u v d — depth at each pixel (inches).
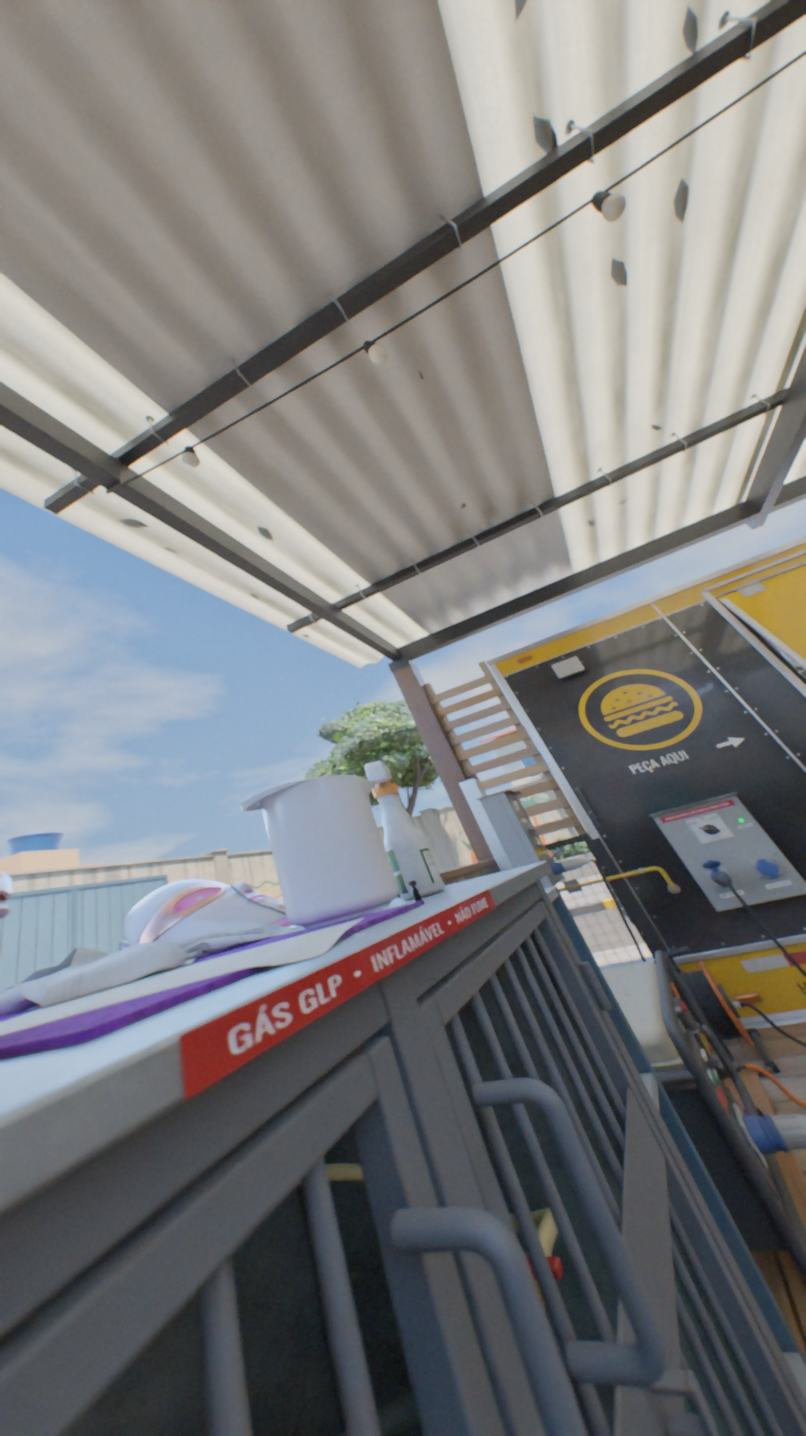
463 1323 6.79
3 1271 3.72
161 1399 15.48
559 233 46.62
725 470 90.42
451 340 53.49
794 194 48.68
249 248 41.67
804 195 49.21
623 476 80.56
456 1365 6.36
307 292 45.97
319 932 12.61
